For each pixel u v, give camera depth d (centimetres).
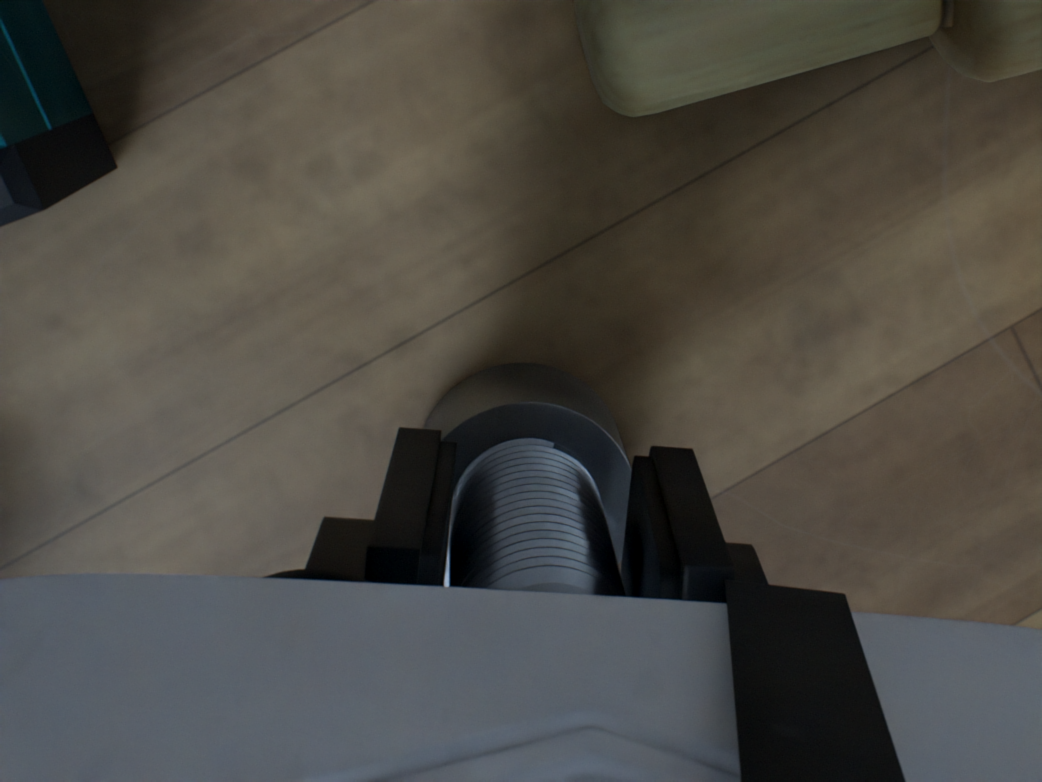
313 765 8.0
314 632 9.5
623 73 18.2
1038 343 22.6
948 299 22.3
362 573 15.3
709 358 21.8
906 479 22.6
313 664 9.1
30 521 20.6
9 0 18.1
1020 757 9.0
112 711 8.3
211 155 20.2
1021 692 9.9
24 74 17.6
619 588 16.0
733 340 21.8
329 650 9.3
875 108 21.6
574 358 21.5
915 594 23.0
